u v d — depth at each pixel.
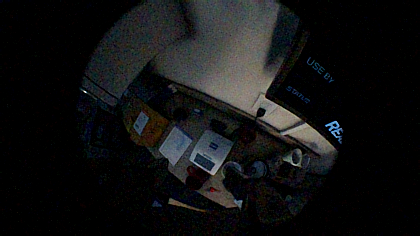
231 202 0.333
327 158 0.185
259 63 0.165
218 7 0.085
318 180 0.389
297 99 0.105
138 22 0.063
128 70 0.106
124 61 0.090
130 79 0.118
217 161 0.318
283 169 0.334
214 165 0.322
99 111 0.808
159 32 0.111
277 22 0.064
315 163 0.336
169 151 0.484
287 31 0.066
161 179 0.060
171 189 1.138
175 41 0.218
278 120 0.302
